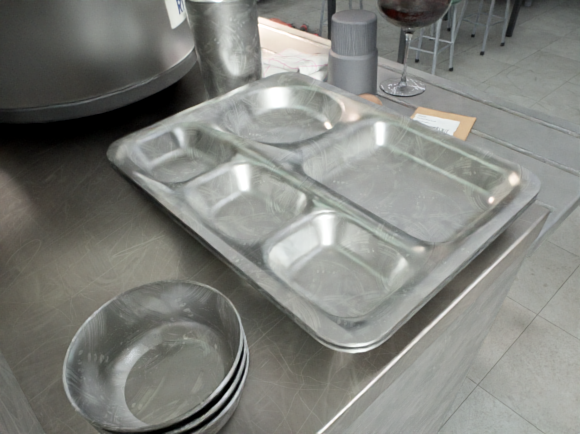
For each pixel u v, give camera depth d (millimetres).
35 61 511
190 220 390
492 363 1356
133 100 599
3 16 470
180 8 613
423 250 357
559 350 1381
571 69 2832
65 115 567
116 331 284
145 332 300
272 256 367
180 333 307
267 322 362
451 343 463
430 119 683
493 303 516
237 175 454
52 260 420
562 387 1293
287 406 311
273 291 332
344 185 470
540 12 3635
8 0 461
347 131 487
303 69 730
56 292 391
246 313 369
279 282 338
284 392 318
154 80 604
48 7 478
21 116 559
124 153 469
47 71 522
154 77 604
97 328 272
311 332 315
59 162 540
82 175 519
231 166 448
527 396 1277
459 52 3065
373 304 358
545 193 556
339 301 363
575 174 582
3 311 378
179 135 513
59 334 359
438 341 409
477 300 435
